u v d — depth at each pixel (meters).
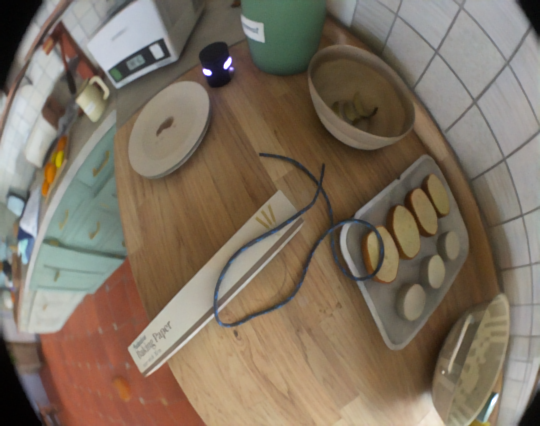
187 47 0.397
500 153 0.136
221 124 0.309
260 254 0.211
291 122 0.307
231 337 0.231
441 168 0.275
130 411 0.789
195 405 0.200
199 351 0.225
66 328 0.896
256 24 0.232
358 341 0.227
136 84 0.374
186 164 0.292
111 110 0.358
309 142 0.298
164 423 0.812
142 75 0.382
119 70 0.312
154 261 0.255
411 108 0.224
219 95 0.327
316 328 0.234
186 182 0.284
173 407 0.870
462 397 0.133
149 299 0.240
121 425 0.701
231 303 0.243
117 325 1.002
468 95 0.160
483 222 0.213
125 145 0.310
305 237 0.263
